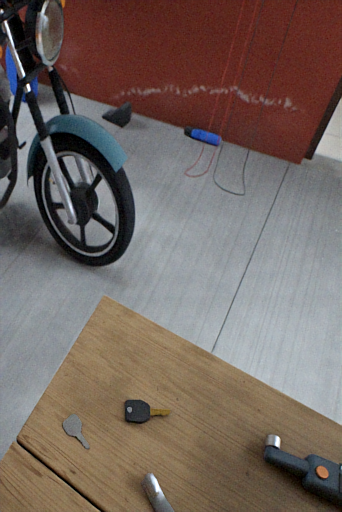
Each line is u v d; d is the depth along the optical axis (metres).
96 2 2.189
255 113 2.046
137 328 0.518
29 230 1.974
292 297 1.625
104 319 0.530
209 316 1.609
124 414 0.456
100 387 0.477
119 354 0.500
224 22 1.877
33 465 0.434
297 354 1.486
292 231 1.822
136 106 2.437
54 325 1.653
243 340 1.536
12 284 1.795
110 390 0.474
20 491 0.421
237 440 0.429
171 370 0.481
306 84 1.833
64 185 1.474
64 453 0.438
